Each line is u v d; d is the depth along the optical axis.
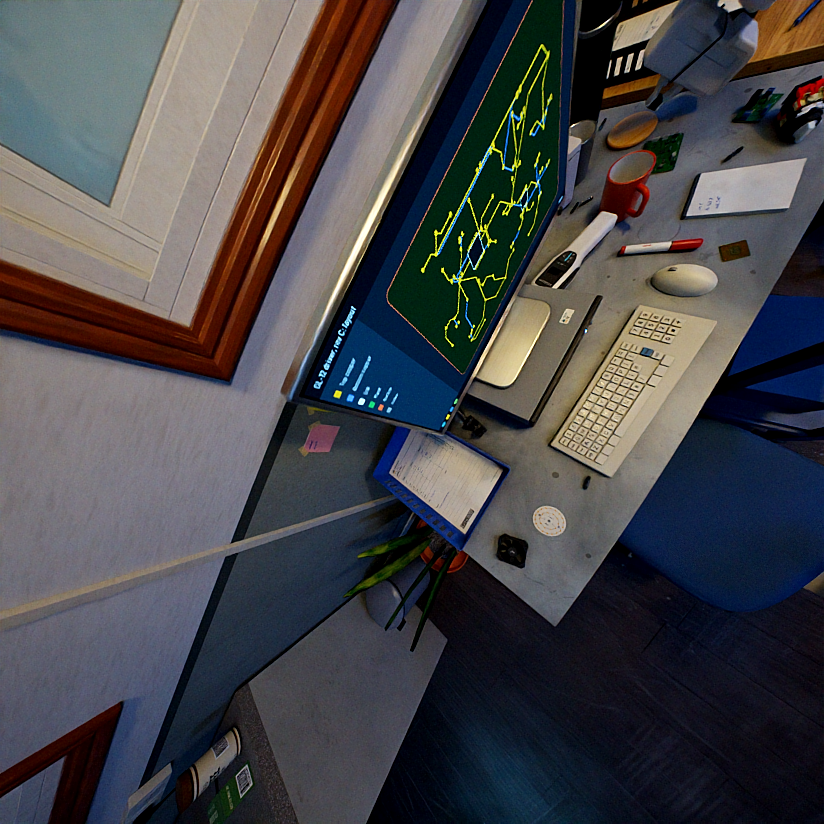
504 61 0.164
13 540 0.208
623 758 0.782
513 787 0.933
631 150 0.477
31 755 0.299
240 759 0.610
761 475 0.486
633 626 0.838
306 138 0.240
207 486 0.346
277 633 0.738
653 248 0.423
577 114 0.481
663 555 0.549
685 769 0.702
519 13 0.155
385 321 0.199
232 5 0.192
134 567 0.309
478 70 0.153
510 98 0.185
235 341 0.277
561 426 0.468
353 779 0.616
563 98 0.238
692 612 0.764
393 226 0.163
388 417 0.267
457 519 0.556
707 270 0.367
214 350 0.267
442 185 0.177
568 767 0.856
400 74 0.287
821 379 0.522
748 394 0.612
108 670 0.340
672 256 0.416
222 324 0.261
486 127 0.181
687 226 0.410
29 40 0.142
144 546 0.309
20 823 0.329
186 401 0.278
